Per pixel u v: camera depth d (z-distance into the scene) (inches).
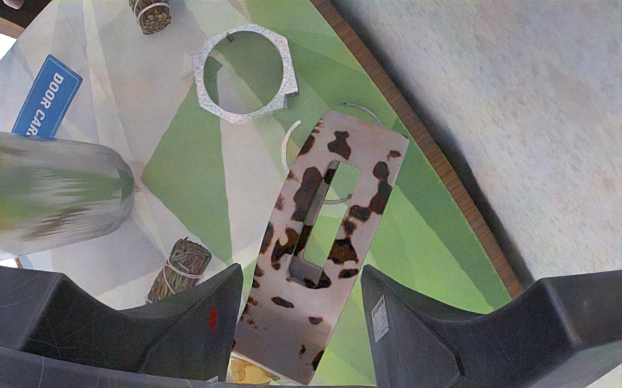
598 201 4.36
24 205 5.54
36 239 6.15
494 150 7.05
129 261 10.10
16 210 5.35
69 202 6.80
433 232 9.00
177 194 9.79
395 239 9.13
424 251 9.05
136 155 9.91
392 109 8.99
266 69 9.34
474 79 5.99
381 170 5.01
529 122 5.11
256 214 9.55
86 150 7.94
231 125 9.52
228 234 9.67
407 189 9.04
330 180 5.80
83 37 10.01
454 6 4.99
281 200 5.05
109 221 8.59
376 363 4.77
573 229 5.53
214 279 4.63
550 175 5.39
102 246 10.20
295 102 9.28
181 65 9.55
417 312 3.31
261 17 9.29
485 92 5.91
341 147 5.23
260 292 5.45
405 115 8.99
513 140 5.99
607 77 2.98
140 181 9.79
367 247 4.73
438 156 8.93
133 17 9.77
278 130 9.37
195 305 3.56
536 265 8.31
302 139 9.31
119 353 2.06
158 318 2.70
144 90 9.80
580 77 3.41
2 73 10.43
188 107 9.65
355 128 5.51
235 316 5.40
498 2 3.97
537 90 4.40
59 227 6.69
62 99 10.13
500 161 7.08
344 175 9.21
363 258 4.75
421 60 7.69
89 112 10.07
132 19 9.77
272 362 5.20
